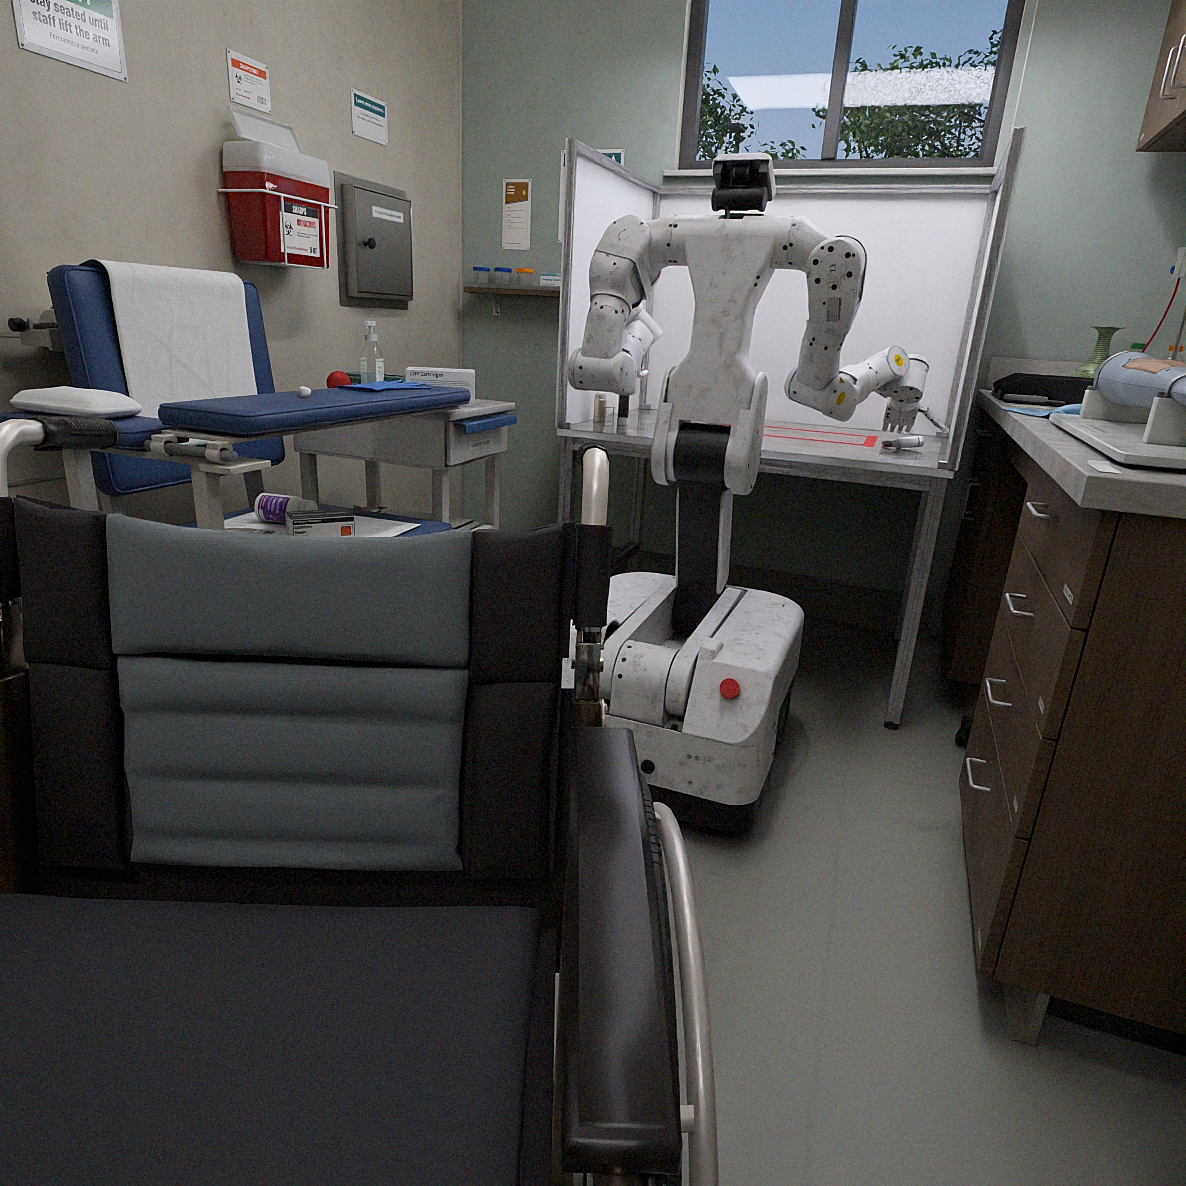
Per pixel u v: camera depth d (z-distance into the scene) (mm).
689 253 1701
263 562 632
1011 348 2537
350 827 682
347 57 2355
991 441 2241
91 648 649
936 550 2791
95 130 1697
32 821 701
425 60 2700
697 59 2666
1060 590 1124
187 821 677
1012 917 1172
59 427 715
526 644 663
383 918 607
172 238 1911
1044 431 1416
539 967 611
